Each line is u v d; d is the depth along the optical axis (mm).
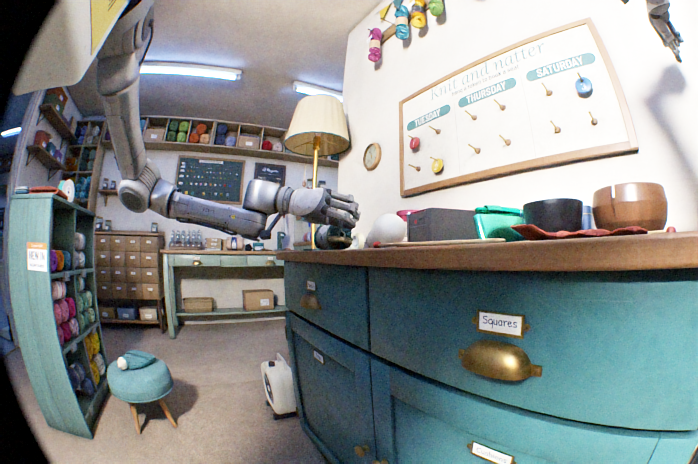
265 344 2112
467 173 865
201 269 2499
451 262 318
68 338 397
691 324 127
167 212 481
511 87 725
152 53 1162
